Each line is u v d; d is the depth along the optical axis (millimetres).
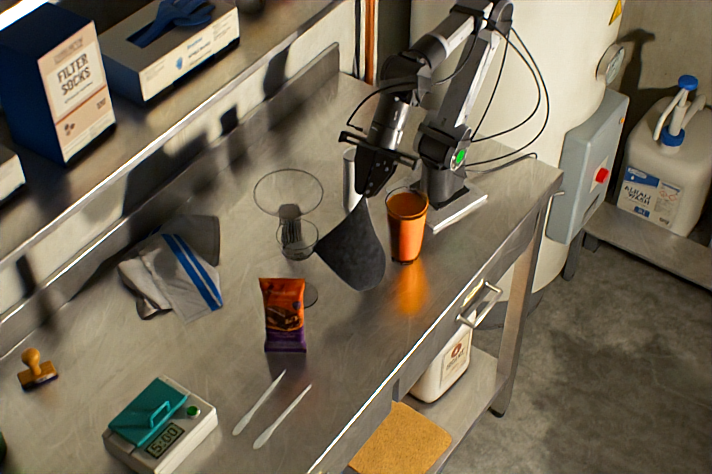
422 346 1913
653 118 2999
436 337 2022
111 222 1985
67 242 1902
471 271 2005
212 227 2087
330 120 2315
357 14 2418
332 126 2301
